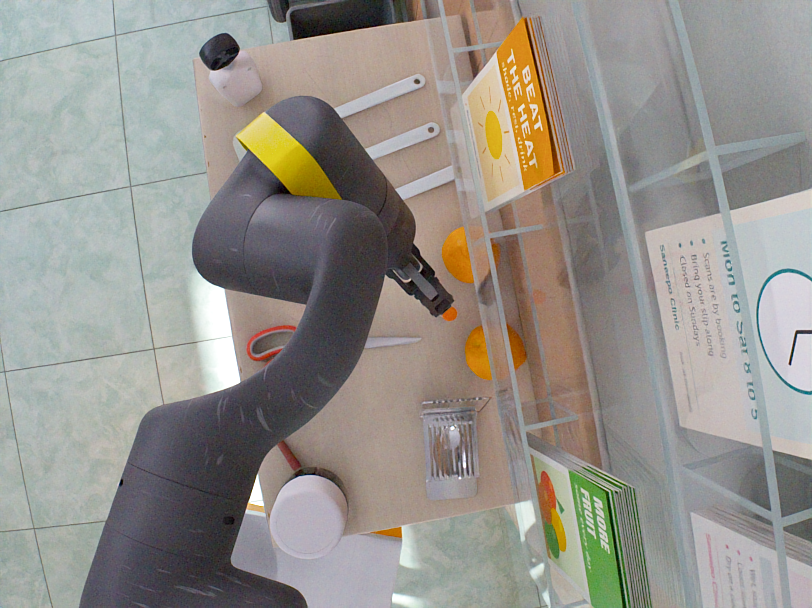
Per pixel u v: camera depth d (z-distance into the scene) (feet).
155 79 5.582
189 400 1.377
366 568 3.138
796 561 0.813
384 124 2.959
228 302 2.840
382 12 5.147
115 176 5.473
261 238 1.514
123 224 5.433
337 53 2.984
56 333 5.301
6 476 5.139
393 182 2.933
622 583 1.265
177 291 5.397
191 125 5.554
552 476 1.606
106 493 5.177
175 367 5.329
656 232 1.092
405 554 5.255
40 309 5.315
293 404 1.393
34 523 5.108
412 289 2.206
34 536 5.095
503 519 5.328
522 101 1.474
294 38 4.880
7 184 5.413
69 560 5.091
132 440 5.241
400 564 5.243
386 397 2.830
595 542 1.374
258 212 1.550
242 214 1.561
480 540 5.299
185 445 1.340
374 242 1.521
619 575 1.275
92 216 5.426
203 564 1.299
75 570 5.084
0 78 5.511
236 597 1.277
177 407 1.374
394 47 3.001
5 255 5.346
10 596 5.018
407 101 2.976
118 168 5.482
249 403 1.357
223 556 1.350
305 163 1.597
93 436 5.225
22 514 5.111
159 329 5.355
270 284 1.533
